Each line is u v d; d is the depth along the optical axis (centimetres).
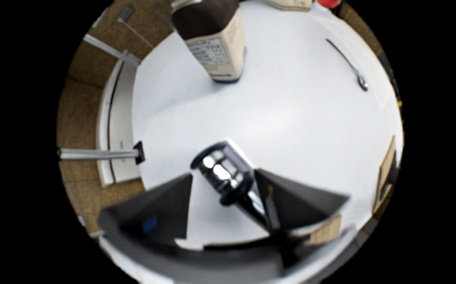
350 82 9.8
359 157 8.6
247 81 15.8
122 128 36.4
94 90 35.1
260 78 15.3
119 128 34.3
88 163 23.4
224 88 16.8
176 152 18.2
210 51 8.7
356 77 8.9
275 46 14.9
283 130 13.9
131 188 60.9
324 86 12.1
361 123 8.9
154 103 21.7
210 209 15.6
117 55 16.5
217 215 15.1
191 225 16.3
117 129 32.9
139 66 30.1
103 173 18.0
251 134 15.0
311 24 12.2
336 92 11.3
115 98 33.3
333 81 11.5
